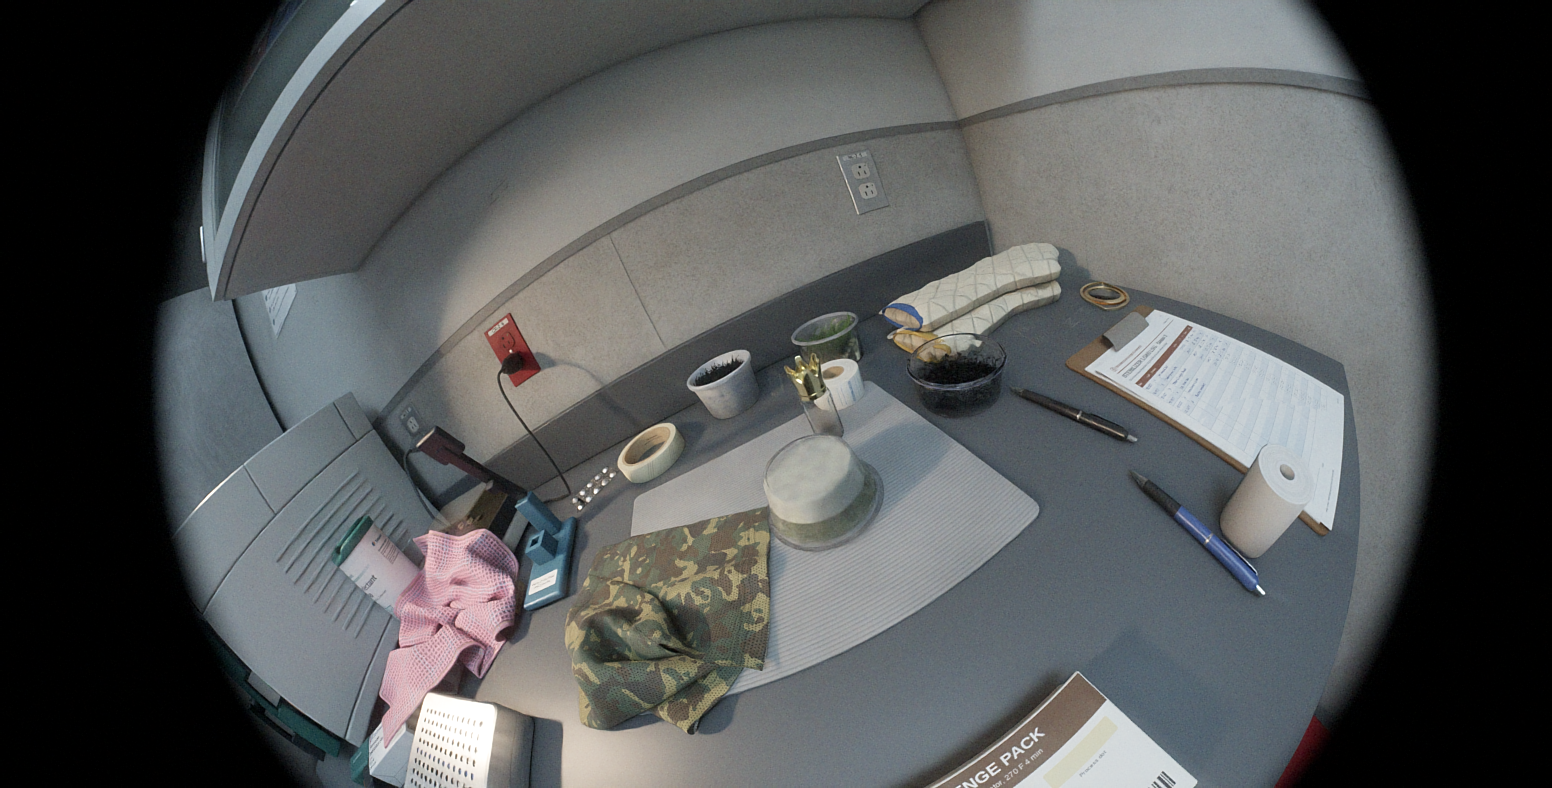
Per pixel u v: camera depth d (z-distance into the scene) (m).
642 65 0.314
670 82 0.343
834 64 0.396
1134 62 0.131
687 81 0.350
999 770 0.051
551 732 0.108
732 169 0.432
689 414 0.512
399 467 0.330
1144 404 0.183
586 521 0.351
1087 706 0.054
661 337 0.500
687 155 0.405
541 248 0.381
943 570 0.172
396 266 0.265
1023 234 0.529
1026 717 0.074
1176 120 0.134
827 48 0.378
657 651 0.155
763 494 0.296
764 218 0.480
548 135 0.312
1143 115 0.174
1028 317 0.385
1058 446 0.209
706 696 0.137
